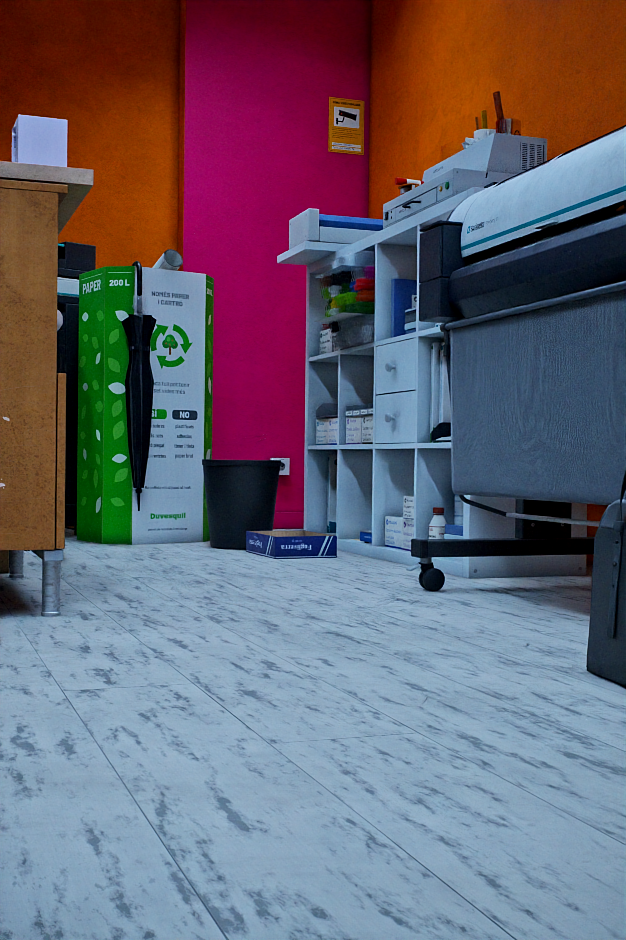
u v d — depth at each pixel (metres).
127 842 1.018
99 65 5.509
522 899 0.896
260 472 4.297
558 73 4.083
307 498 4.693
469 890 0.914
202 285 4.643
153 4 5.535
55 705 1.575
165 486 4.563
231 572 3.438
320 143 5.664
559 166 2.563
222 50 5.497
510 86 4.407
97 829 1.053
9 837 1.028
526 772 1.263
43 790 1.174
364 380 4.390
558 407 2.435
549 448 2.472
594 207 2.384
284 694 1.666
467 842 1.029
